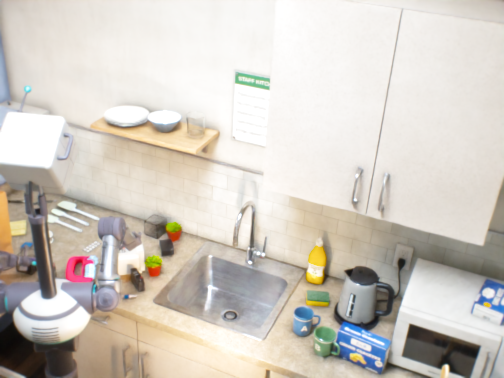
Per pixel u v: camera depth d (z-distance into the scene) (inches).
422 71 73.35
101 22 104.95
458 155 76.13
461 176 77.18
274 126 85.06
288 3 76.40
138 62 105.50
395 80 75.18
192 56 100.57
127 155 115.65
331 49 76.77
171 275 106.61
